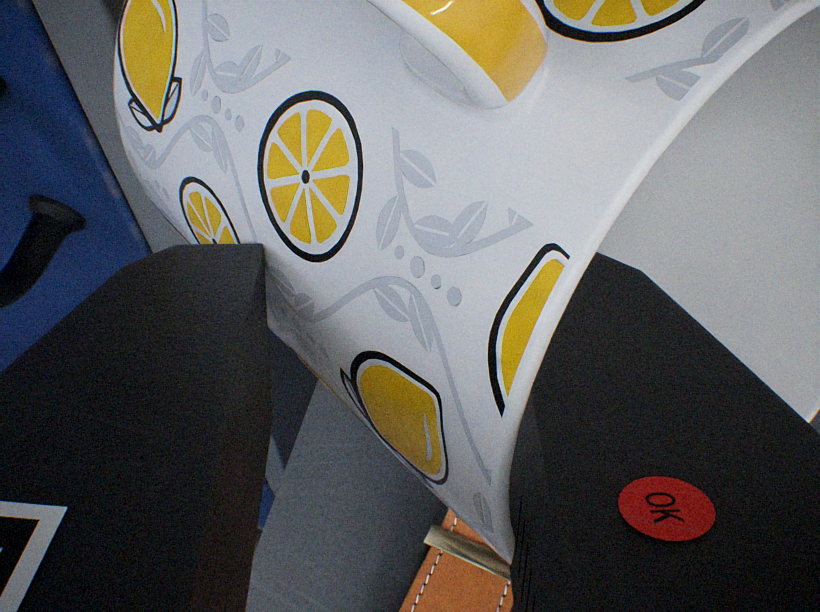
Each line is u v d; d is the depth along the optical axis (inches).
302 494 11.58
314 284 4.69
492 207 3.87
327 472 11.66
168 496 3.48
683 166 6.76
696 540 3.36
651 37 3.74
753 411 3.96
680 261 6.73
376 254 4.29
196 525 3.36
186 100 5.22
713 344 4.34
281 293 4.99
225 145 5.00
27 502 3.43
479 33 3.16
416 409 4.36
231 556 3.96
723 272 6.56
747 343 6.37
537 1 4.03
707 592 3.16
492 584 10.86
